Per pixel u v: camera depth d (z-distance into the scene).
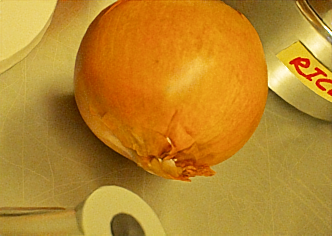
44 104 0.264
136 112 0.225
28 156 0.249
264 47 0.323
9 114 0.254
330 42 0.301
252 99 0.235
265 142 0.323
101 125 0.237
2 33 0.205
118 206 0.130
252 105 0.235
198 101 0.223
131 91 0.222
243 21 0.244
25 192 0.242
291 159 0.327
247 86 0.231
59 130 0.262
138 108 0.224
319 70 0.314
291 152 0.330
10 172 0.242
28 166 0.248
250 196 0.301
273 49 0.320
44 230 0.117
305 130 0.344
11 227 0.113
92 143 0.268
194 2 0.235
